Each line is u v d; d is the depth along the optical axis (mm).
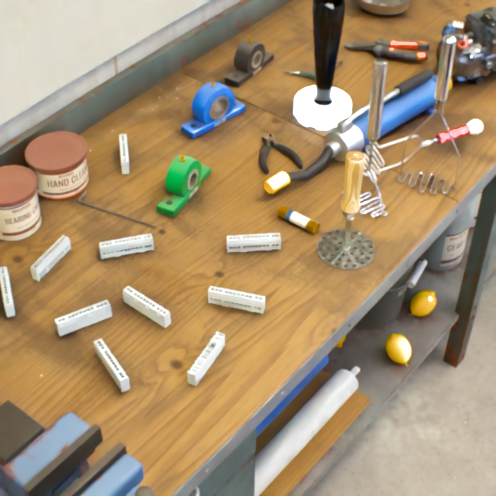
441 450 2334
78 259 1566
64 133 1698
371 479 2273
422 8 2207
